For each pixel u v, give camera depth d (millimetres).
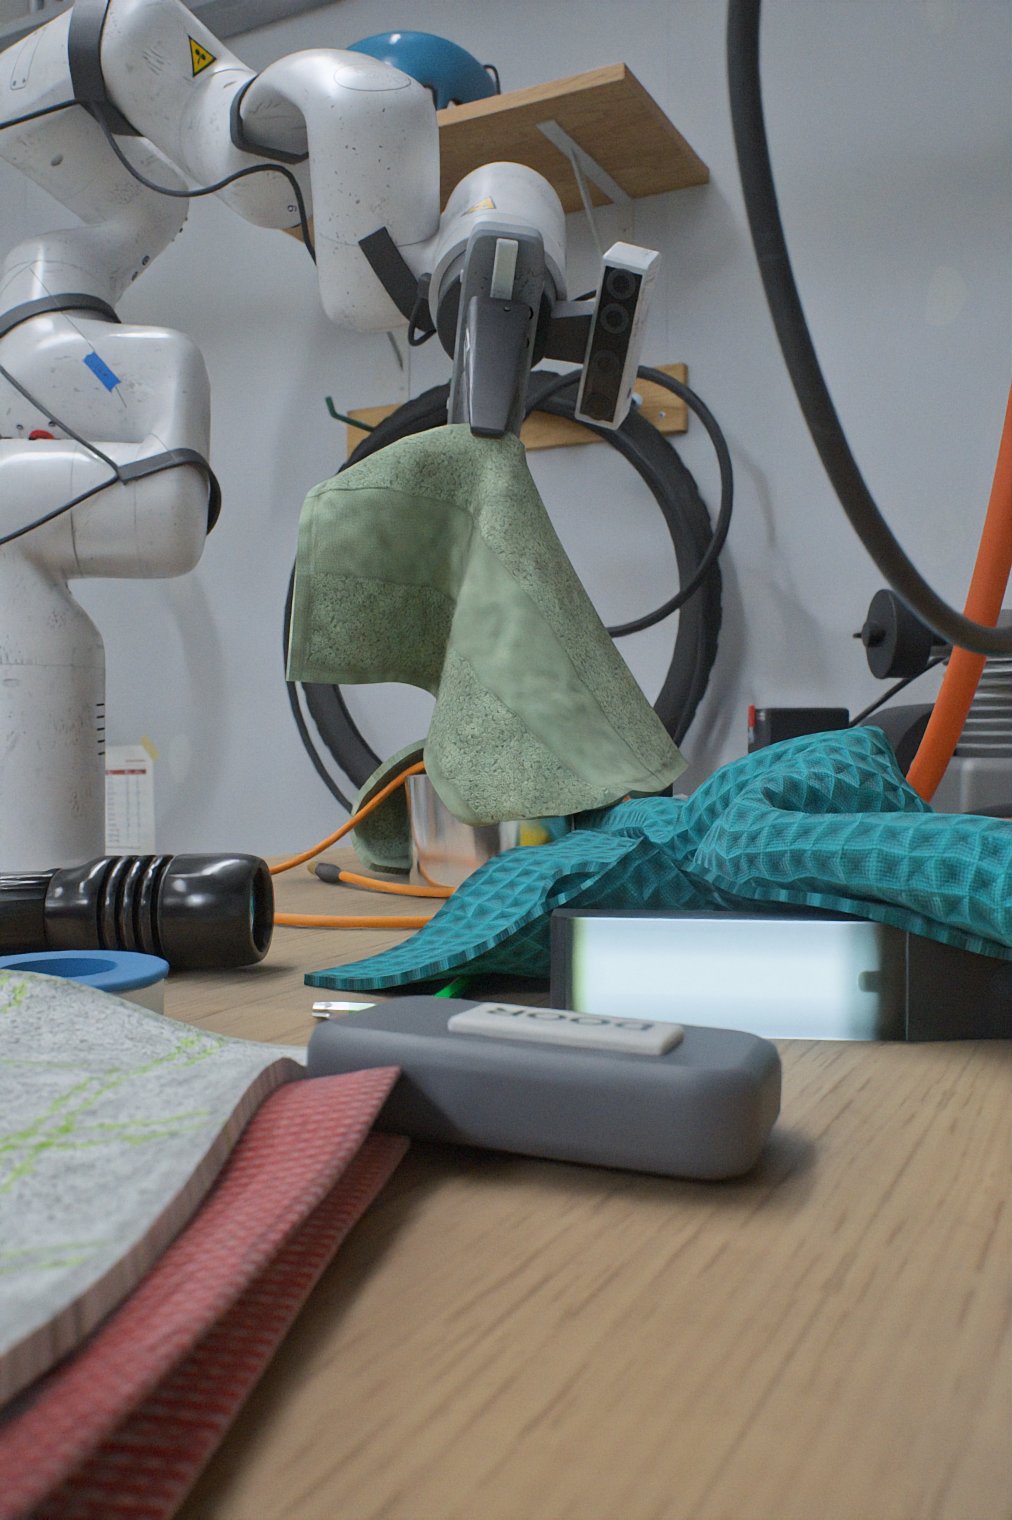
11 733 839
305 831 1980
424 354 1869
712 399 1663
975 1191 187
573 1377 132
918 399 1541
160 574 887
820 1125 218
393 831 614
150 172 960
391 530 539
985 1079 248
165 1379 121
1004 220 1493
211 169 837
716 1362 135
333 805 1954
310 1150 167
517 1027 201
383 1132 200
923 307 1537
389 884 537
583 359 667
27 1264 129
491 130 1515
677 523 1606
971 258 1511
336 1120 176
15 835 840
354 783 1840
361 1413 125
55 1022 239
